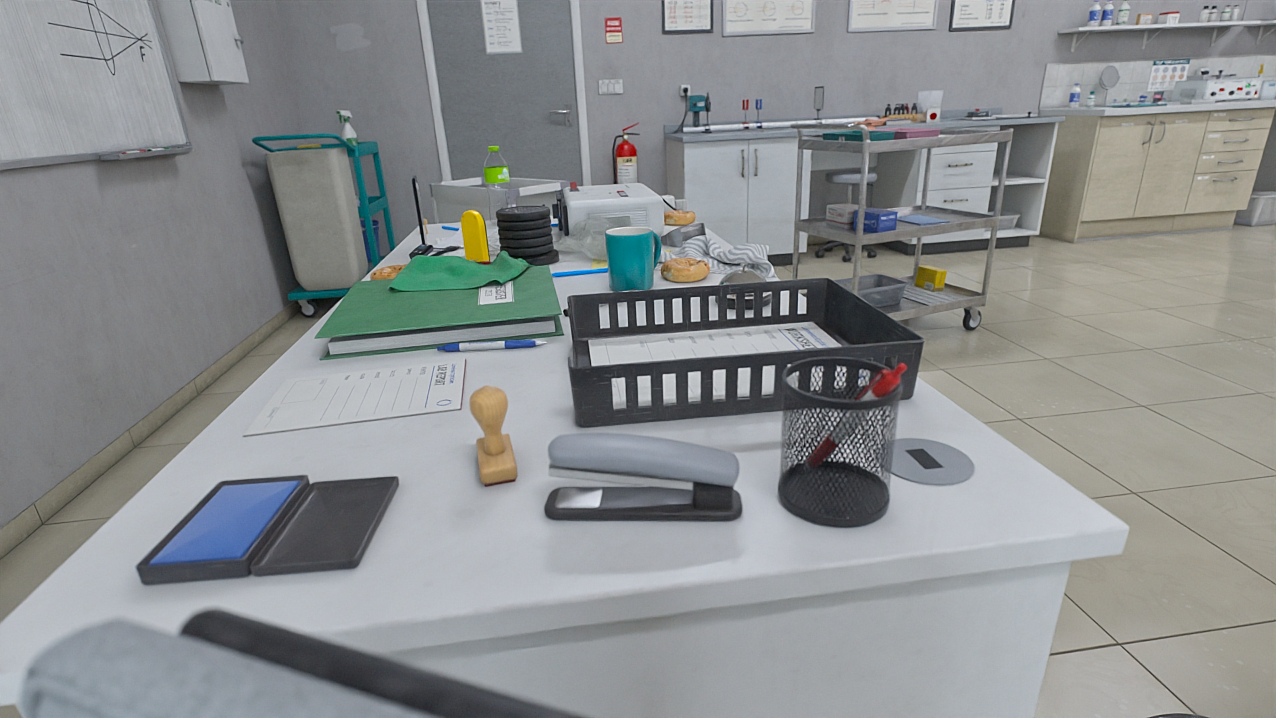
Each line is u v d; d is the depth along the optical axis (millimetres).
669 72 4376
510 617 409
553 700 451
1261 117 4442
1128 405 2250
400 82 4182
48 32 2046
